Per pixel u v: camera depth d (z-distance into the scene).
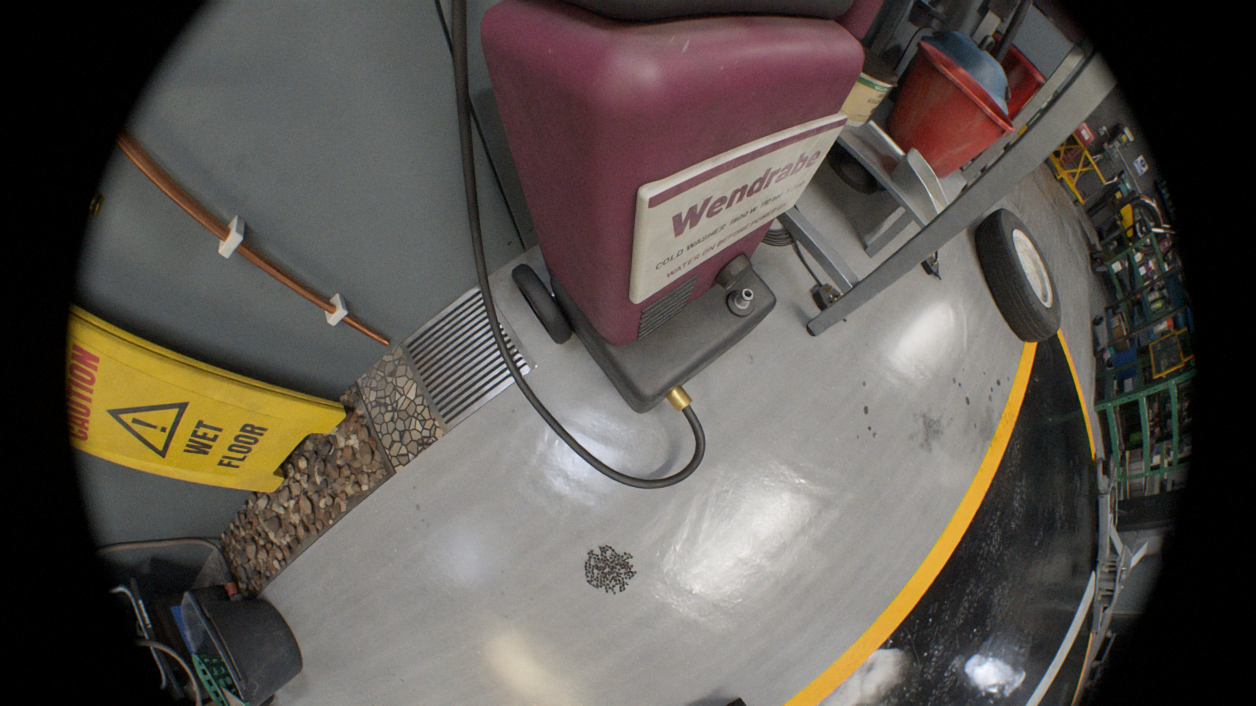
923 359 0.614
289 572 0.435
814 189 0.708
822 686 0.440
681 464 0.546
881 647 0.458
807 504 0.536
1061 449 0.577
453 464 0.528
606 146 0.134
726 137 0.156
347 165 0.252
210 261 0.170
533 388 0.566
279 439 0.367
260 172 0.167
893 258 0.355
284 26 0.073
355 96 0.194
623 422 0.559
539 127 0.164
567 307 0.458
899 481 0.548
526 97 0.149
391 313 0.498
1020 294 0.570
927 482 0.548
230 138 0.110
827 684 0.441
